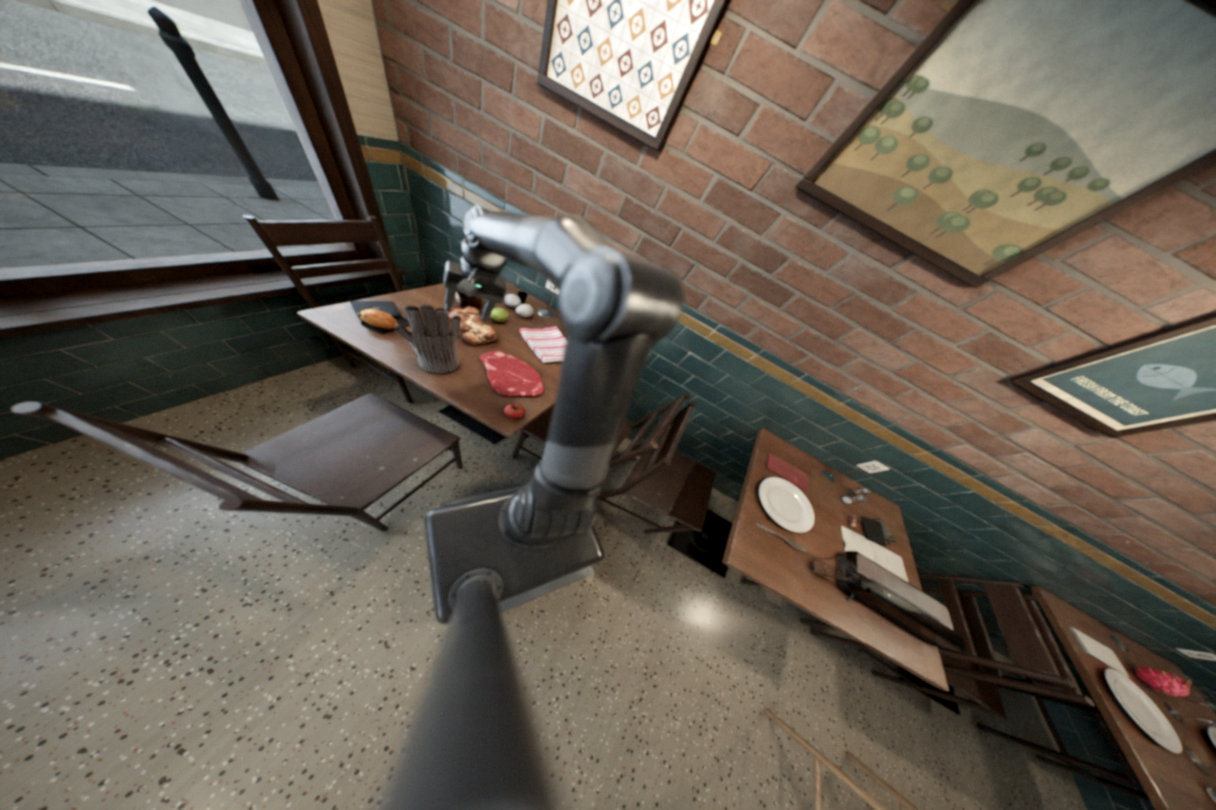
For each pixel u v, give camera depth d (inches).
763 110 23.96
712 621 52.69
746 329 38.67
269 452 31.30
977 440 36.24
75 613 30.19
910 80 19.93
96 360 34.58
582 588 48.54
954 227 23.96
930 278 27.11
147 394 40.66
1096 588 44.99
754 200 28.51
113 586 32.08
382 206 44.86
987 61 18.30
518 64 28.71
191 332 39.16
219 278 38.76
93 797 24.92
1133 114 17.56
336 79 32.11
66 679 27.79
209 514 38.33
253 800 27.31
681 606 52.41
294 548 39.17
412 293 40.09
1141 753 34.59
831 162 24.25
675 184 30.32
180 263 35.91
